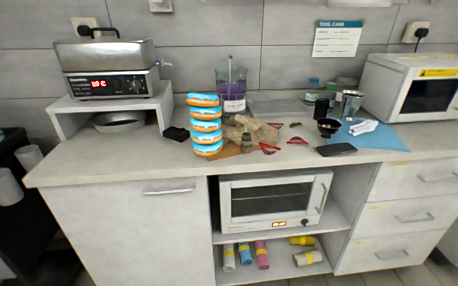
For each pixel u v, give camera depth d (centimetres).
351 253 105.4
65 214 71.9
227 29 93.4
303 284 120.5
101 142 77.2
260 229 94.4
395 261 114.8
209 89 105.4
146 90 75.8
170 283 99.5
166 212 76.9
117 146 75.1
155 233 81.6
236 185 79.9
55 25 85.2
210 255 92.4
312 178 82.8
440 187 88.6
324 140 79.3
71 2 82.3
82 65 69.5
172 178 69.8
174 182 70.7
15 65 90.3
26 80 93.6
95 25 83.6
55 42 65.7
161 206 75.2
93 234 78.0
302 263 114.5
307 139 79.8
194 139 67.8
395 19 99.7
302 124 89.9
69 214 72.1
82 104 73.8
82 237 78.1
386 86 87.1
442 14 101.1
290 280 122.2
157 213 76.6
